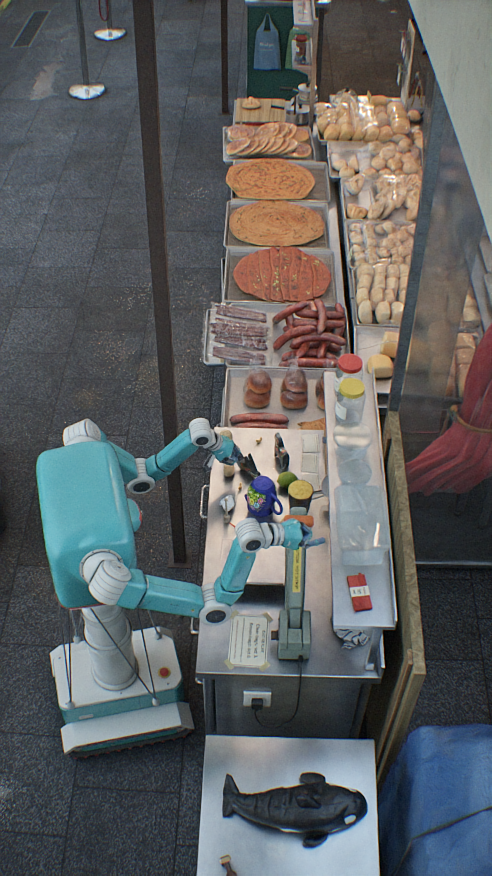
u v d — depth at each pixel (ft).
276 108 17.496
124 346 16.107
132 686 10.663
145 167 8.329
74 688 10.643
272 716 9.203
